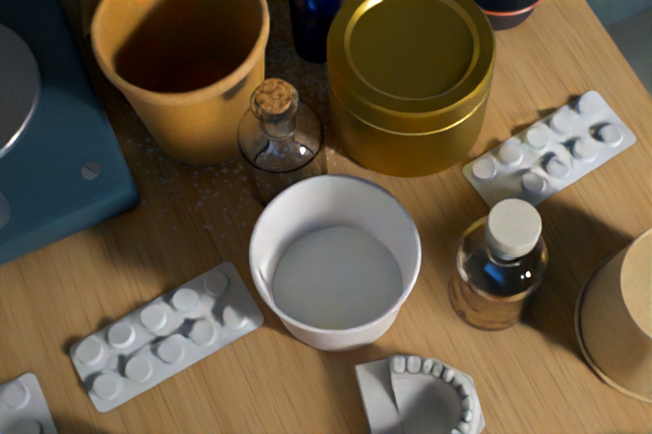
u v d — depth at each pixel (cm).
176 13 55.9
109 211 55.5
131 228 56.6
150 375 53.1
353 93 51.2
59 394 52.8
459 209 57.2
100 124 56.1
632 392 52.8
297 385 53.1
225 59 59.9
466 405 49.5
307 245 55.5
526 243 45.3
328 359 53.7
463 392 49.8
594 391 53.2
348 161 58.3
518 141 58.8
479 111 54.1
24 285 55.2
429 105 50.9
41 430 51.6
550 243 56.5
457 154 56.8
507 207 46.0
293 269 54.9
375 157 55.9
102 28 51.1
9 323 54.3
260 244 50.9
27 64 56.9
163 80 59.5
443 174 58.1
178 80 59.5
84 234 56.4
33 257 55.8
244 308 54.2
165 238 56.4
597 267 55.5
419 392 51.4
